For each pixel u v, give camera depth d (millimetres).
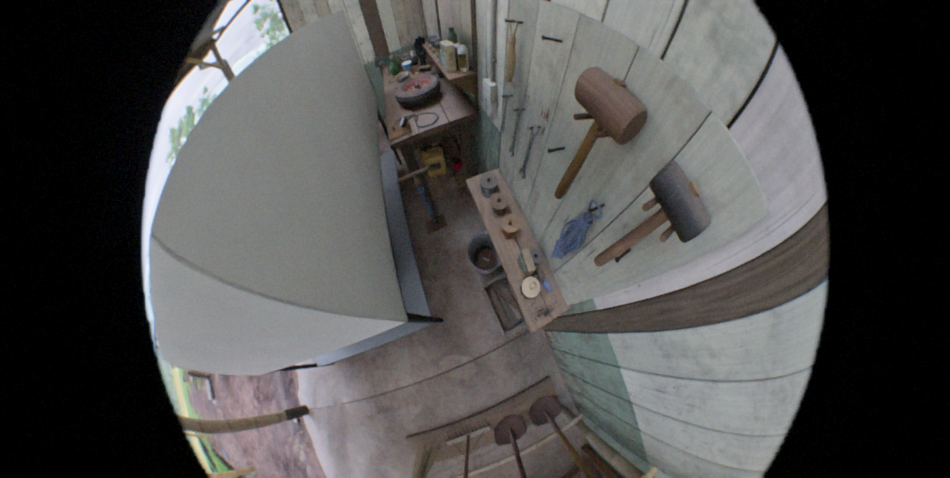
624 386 523
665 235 203
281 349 337
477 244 1548
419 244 1676
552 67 376
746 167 83
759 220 78
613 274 460
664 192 195
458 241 1686
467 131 1214
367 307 451
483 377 1296
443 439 1091
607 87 219
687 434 209
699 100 121
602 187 405
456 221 1756
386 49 1557
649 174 267
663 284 315
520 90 554
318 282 289
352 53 758
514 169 870
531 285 721
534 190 760
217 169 73
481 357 1351
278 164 218
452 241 1686
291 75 232
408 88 1091
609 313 548
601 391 709
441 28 1021
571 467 974
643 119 214
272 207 198
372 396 1200
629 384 492
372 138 961
